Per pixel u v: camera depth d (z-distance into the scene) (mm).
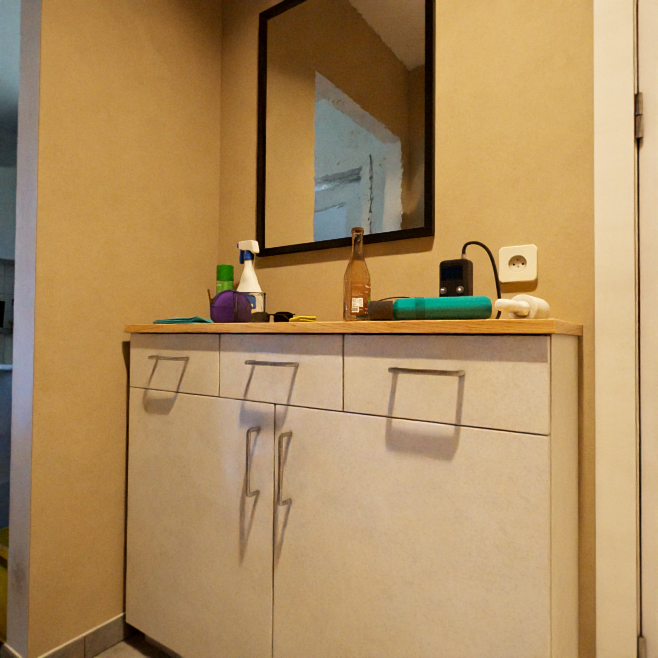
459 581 757
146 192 1391
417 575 799
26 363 1156
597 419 950
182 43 1502
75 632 1211
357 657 862
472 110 1126
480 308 906
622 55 938
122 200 1326
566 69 1010
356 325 865
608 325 942
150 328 1226
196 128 1548
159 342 1223
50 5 1167
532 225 1042
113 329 1302
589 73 985
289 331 957
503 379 725
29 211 1165
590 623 962
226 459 1070
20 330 1179
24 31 1203
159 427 1215
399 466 822
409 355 816
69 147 1204
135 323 1358
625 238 929
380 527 841
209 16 1597
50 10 1167
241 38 1584
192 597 1127
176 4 1484
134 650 1272
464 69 1139
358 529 867
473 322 741
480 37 1118
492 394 734
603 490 941
